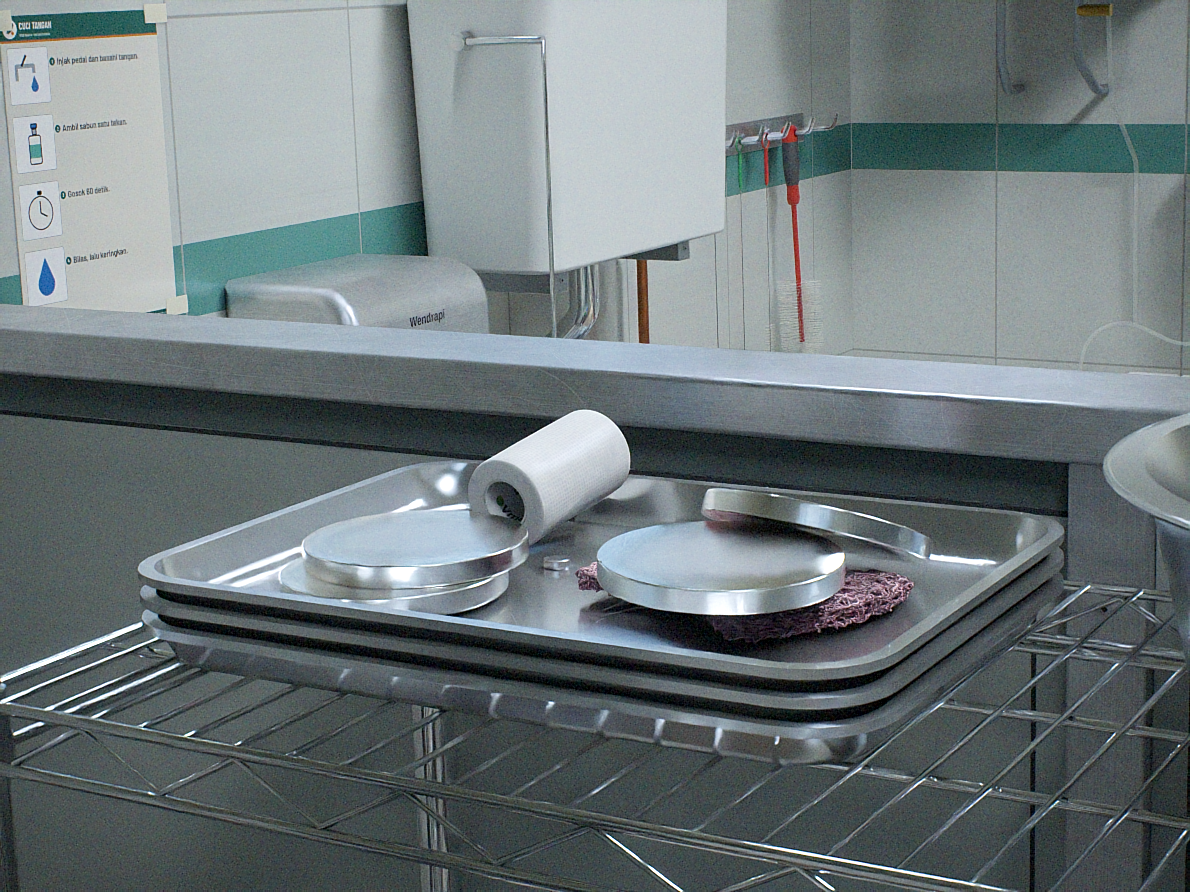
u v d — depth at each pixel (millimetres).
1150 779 782
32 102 2023
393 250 2529
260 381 1295
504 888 1296
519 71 2409
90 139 2092
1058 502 1072
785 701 782
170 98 2185
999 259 3514
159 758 1421
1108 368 3457
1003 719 1110
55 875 1493
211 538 993
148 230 2171
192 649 933
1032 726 1102
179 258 2214
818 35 3467
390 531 986
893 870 712
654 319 3077
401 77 2517
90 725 886
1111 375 1109
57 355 1375
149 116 2160
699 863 1222
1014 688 1104
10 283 2018
